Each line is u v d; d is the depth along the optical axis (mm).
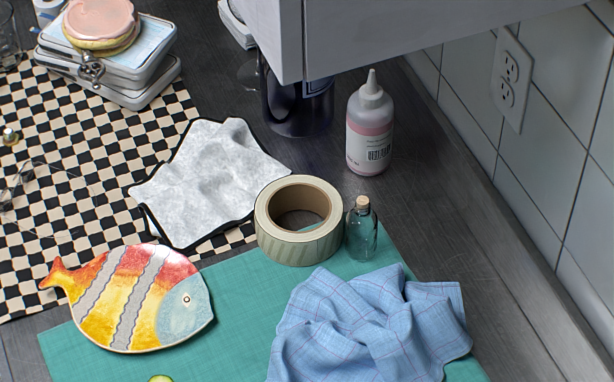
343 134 1461
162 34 1482
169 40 1485
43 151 1445
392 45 806
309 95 1389
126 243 1338
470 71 1232
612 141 973
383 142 1363
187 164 1423
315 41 770
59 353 1228
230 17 1576
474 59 1211
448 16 807
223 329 1251
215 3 1652
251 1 801
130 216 1367
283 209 1362
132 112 1492
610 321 1086
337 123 1475
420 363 1173
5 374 2257
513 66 1108
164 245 1312
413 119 1416
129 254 1310
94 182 1407
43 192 1395
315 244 1281
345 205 1377
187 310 1256
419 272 1306
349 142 1379
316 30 762
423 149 1416
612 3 899
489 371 1211
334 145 1447
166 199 1335
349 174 1412
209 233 1340
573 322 1137
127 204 1381
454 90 1295
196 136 1457
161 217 1328
